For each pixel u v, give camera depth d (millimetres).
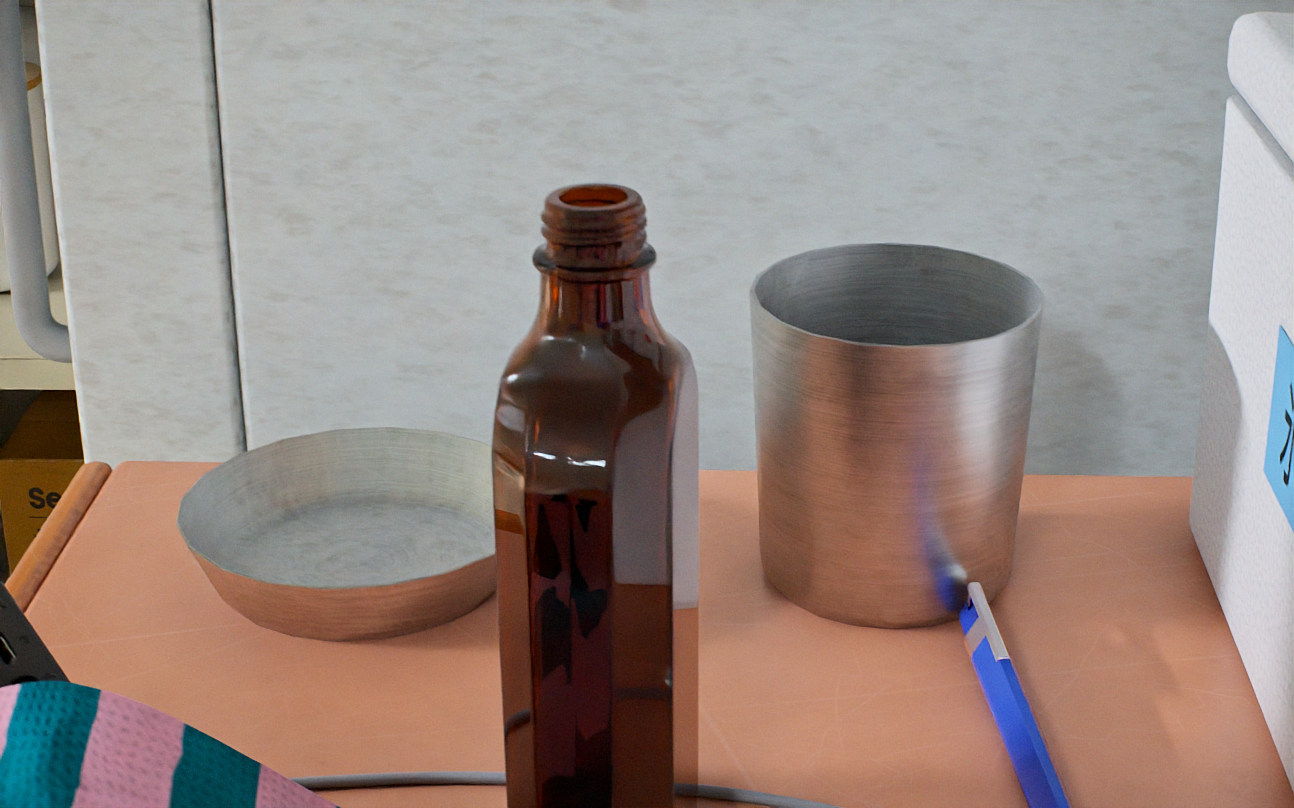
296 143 710
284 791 438
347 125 706
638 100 698
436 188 714
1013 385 575
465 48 694
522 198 714
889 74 690
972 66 687
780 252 717
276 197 718
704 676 576
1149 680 570
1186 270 711
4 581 2198
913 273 630
